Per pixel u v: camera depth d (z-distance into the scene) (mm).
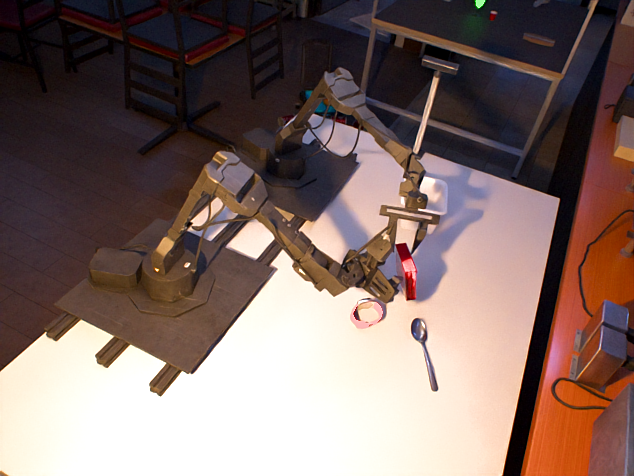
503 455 1141
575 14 4097
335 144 1999
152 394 1146
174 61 2766
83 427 1074
